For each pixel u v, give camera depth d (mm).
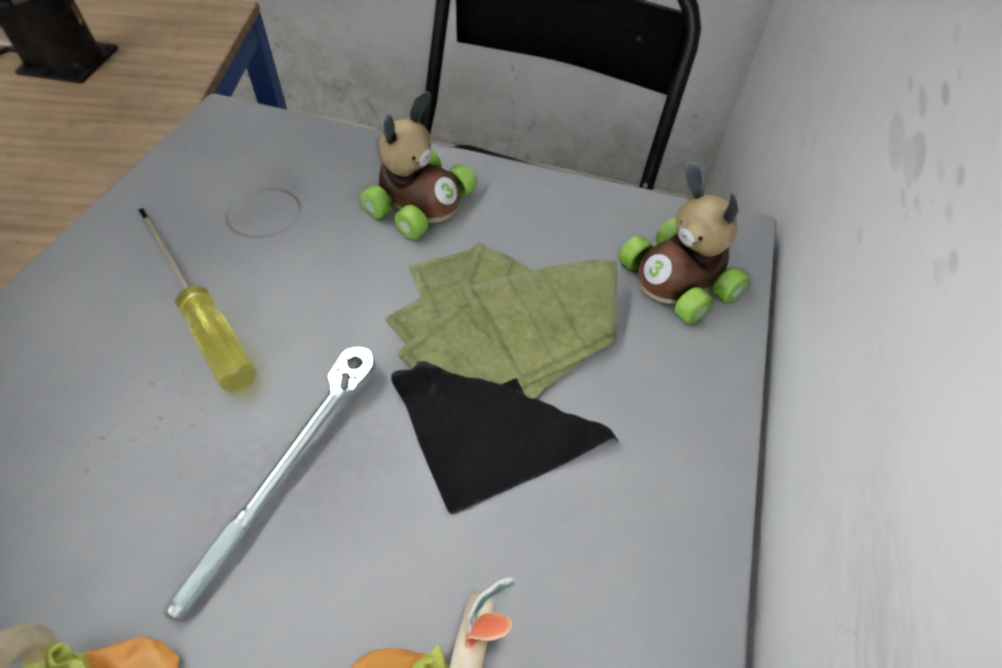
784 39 963
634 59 961
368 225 616
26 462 460
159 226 607
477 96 1601
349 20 1550
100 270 572
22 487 449
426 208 594
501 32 1018
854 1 602
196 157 670
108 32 899
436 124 1706
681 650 395
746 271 590
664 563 427
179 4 952
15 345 521
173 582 412
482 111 1630
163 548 425
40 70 830
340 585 413
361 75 1661
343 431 480
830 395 393
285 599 407
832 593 321
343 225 615
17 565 417
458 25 1030
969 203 290
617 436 483
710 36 1324
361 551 427
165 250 570
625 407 499
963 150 310
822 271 474
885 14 494
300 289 564
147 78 834
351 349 497
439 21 991
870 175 428
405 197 598
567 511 447
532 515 444
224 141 688
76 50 816
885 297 351
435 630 398
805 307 491
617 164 1628
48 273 568
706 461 473
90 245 590
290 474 459
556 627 401
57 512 439
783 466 444
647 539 436
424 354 518
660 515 447
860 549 304
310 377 509
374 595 410
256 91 1048
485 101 1605
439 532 436
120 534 430
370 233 609
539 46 1017
